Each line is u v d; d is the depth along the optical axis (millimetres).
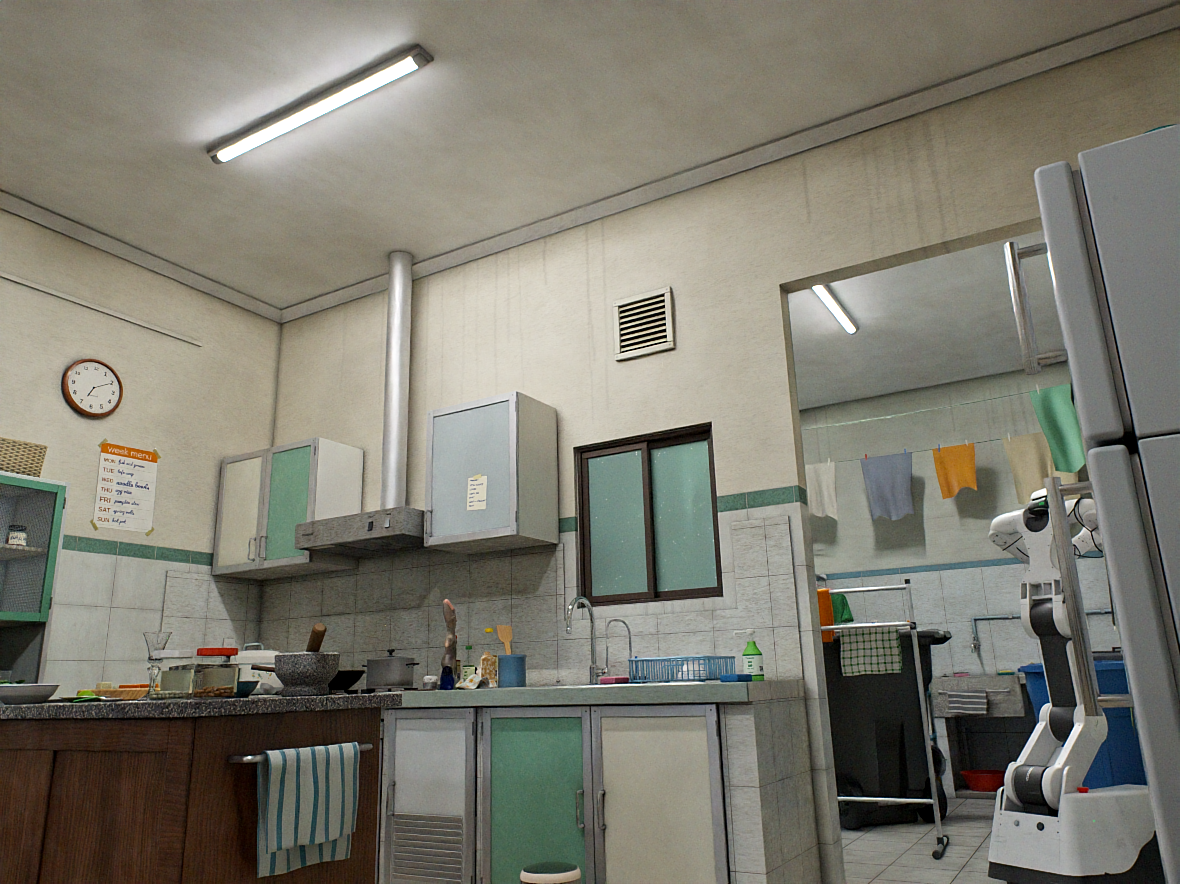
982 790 5908
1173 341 1215
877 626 4383
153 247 4542
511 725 3223
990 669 6421
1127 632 1168
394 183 4032
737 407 3669
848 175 3642
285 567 4454
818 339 6048
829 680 4989
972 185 3365
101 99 3407
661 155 3878
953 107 3473
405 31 3102
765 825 2717
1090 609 6181
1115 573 1190
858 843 4437
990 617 6477
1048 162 3238
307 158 3823
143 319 4570
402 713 3490
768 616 3391
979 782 5913
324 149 3763
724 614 3485
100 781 1854
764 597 3416
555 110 3553
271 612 4839
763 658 3365
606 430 3981
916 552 6875
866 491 6849
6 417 3904
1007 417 6750
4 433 3885
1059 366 6641
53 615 3937
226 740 1793
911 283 5223
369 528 3961
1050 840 3202
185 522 4589
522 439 3840
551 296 4322
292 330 5312
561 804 3047
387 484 4308
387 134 3674
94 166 3835
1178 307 1221
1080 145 3193
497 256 4570
